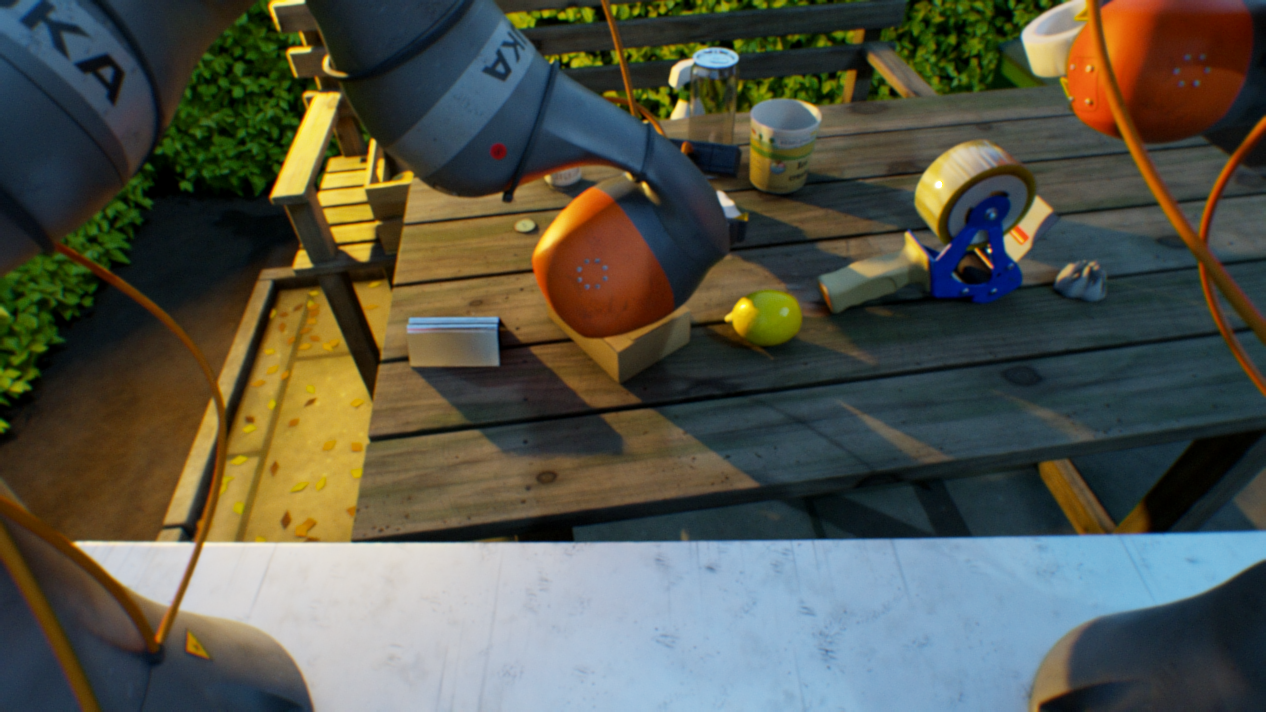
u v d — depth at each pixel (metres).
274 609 0.556
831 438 0.675
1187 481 0.949
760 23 1.567
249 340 1.803
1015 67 1.604
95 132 0.308
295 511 1.478
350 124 1.627
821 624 0.534
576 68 1.595
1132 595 0.540
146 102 0.333
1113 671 0.429
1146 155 0.295
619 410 0.718
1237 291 0.267
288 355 1.821
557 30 1.519
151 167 2.217
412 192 1.019
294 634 0.541
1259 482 1.446
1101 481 1.464
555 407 0.714
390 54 0.437
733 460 0.660
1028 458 0.669
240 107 2.145
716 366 0.748
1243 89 0.523
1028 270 0.847
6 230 0.303
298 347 1.843
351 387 1.732
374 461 0.673
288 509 1.482
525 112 0.484
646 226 0.553
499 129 0.479
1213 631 0.363
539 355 0.769
